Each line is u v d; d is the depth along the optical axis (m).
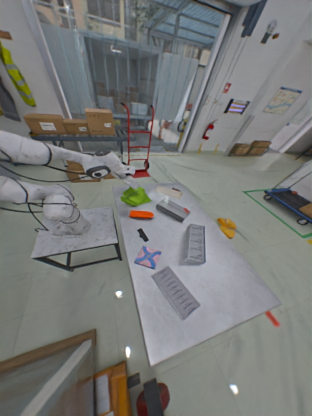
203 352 0.921
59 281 1.125
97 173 0.621
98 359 0.843
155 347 0.441
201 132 3.288
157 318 0.496
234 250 0.755
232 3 1.715
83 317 0.979
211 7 1.722
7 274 1.118
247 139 3.866
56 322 0.943
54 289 1.081
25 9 1.418
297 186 2.501
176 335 0.468
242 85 2.629
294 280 1.379
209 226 0.866
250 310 0.550
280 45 2.257
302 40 2.131
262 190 2.680
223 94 2.681
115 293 1.111
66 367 0.499
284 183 2.678
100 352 0.865
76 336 0.859
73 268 1.113
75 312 0.994
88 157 0.647
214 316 0.521
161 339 0.456
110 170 0.647
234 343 0.974
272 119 3.495
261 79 2.624
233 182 2.782
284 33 2.142
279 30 2.098
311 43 2.296
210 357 0.908
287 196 2.288
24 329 0.900
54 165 2.438
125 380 0.687
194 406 0.760
